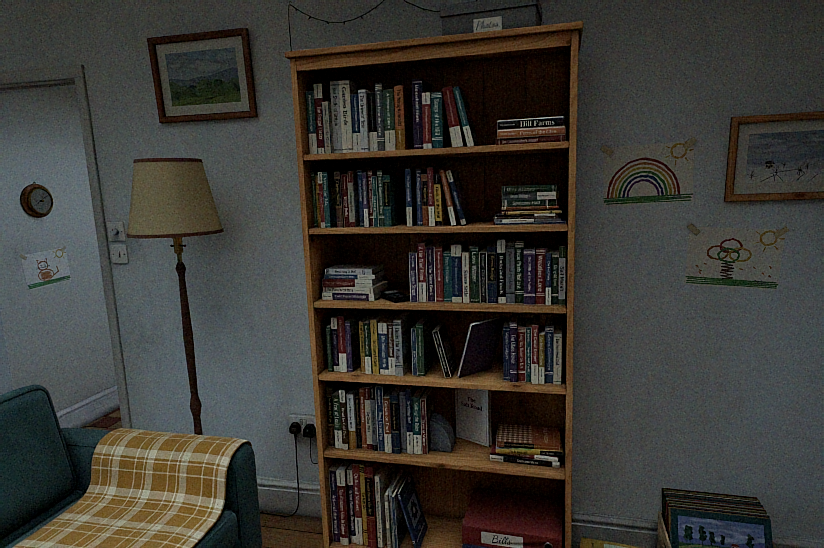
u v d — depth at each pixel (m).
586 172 1.999
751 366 1.979
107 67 2.402
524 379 1.913
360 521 2.159
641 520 2.166
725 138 1.874
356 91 1.951
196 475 1.867
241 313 2.455
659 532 2.084
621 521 2.181
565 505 1.903
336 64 1.829
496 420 2.215
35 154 3.301
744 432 2.024
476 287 1.888
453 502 2.326
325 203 1.964
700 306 1.985
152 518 1.788
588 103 1.958
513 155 2.019
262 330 2.444
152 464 1.920
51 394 3.418
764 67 1.812
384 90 1.856
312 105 1.928
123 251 2.539
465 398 2.138
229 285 2.445
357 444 2.126
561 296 1.823
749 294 1.939
